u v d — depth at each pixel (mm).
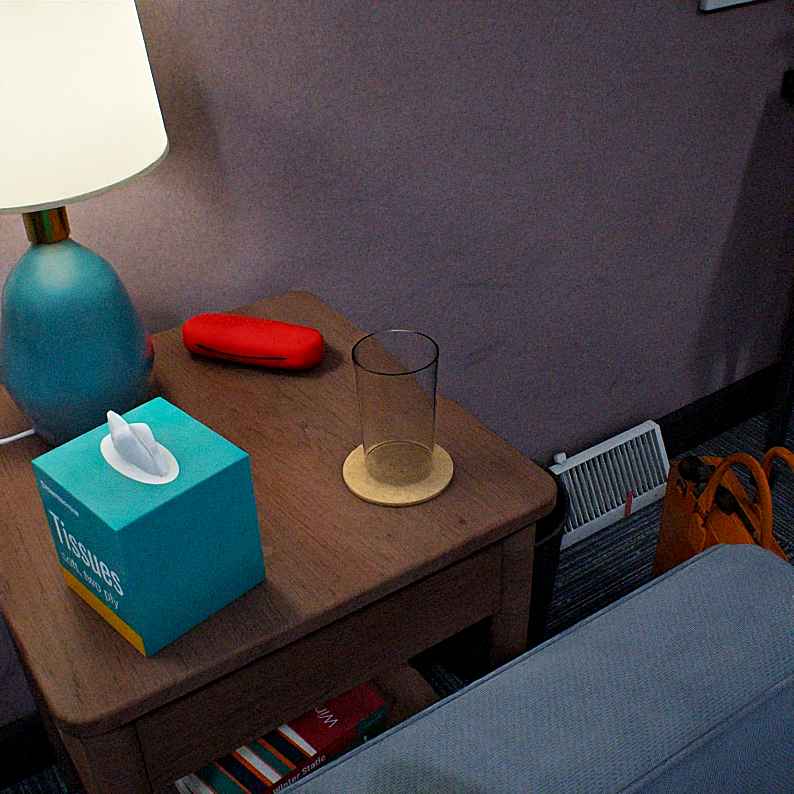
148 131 826
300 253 1248
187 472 736
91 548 738
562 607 1605
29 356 904
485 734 690
